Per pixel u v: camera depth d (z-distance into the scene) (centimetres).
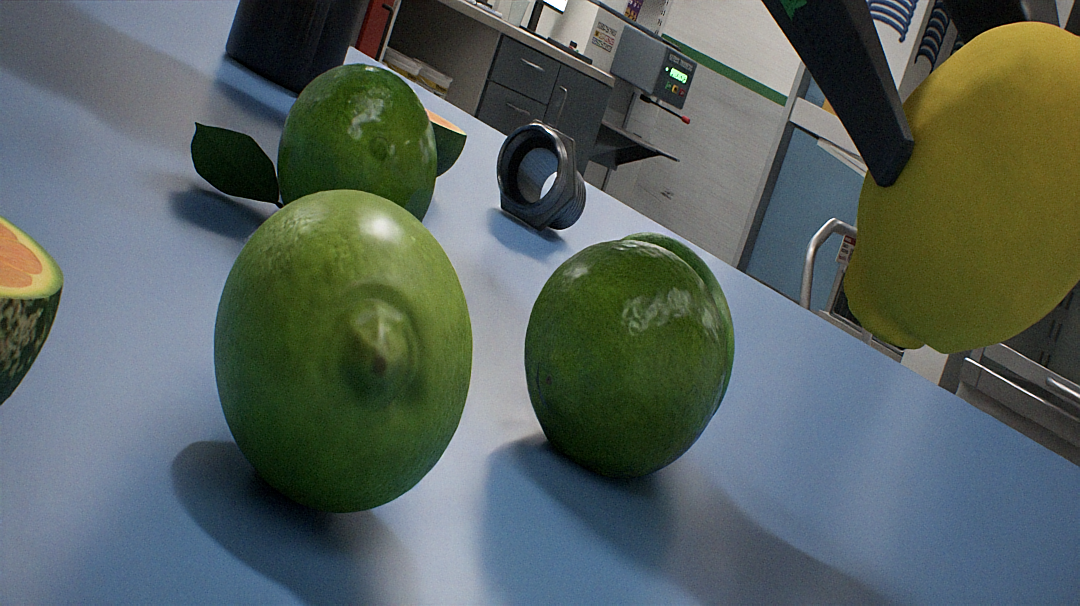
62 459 29.9
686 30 968.8
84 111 62.1
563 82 747.0
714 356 48.2
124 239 47.1
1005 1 51.6
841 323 589.1
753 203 938.9
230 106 82.4
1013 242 43.7
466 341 33.0
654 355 46.8
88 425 32.1
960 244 44.1
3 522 26.3
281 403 31.3
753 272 948.6
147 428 33.6
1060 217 43.4
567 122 760.6
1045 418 255.2
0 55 64.4
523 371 57.3
